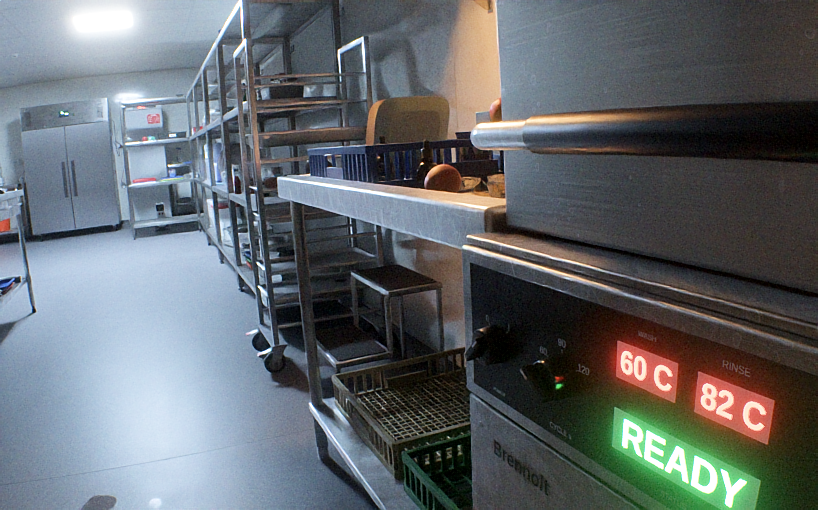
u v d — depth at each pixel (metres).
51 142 7.784
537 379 0.499
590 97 0.513
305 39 3.806
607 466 0.466
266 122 5.152
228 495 1.670
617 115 0.388
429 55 2.241
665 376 0.396
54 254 6.651
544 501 0.570
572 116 0.434
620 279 0.443
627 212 0.492
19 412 2.234
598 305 0.457
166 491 1.686
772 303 0.337
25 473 1.746
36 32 5.219
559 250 0.544
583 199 0.544
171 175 7.678
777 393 0.310
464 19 1.966
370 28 2.749
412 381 1.924
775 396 0.311
